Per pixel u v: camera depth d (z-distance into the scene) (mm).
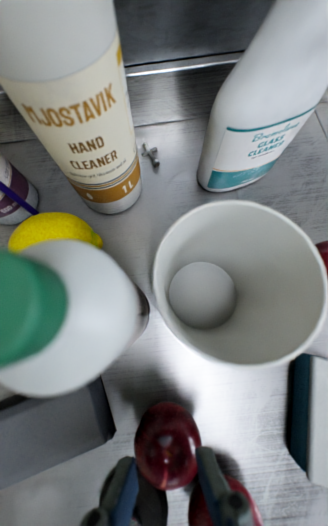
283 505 186
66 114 136
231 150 201
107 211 262
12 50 103
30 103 130
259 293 190
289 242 141
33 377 76
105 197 231
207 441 201
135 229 266
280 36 132
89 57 115
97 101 137
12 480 172
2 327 53
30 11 91
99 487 195
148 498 185
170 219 268
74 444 175
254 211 141
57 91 122
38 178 294
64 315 69
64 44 105
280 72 146
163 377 218
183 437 166
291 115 178
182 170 287
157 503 184
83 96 129
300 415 189
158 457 162
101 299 84
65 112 134
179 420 174
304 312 130
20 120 282
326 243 210
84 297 80
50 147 169
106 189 218
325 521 182
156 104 282
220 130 187
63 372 78
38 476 199
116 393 216
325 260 201
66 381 79
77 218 217
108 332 83
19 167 300
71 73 116
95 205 251
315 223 258
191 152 295
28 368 75
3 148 311
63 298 69
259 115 169
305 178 276
